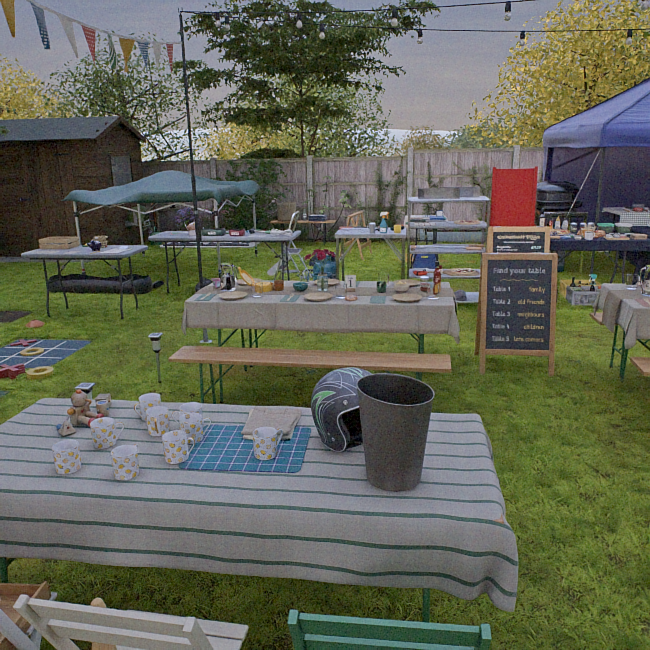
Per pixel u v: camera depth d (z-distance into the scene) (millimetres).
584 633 2275
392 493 1830
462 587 1709
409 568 1737
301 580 2576
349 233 6703
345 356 3962
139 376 5006
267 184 12167
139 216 10470
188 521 1814
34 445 2182
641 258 7000
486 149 11408
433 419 2314
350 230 6943
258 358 3961
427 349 5449
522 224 6531
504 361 5157
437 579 1740
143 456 2086
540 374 4816
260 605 2413
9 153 10509
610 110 8079
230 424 2314
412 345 5574
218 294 4396
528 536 2842
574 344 5528
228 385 4772
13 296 7847
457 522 1696
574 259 9485
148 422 2223
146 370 5106
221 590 2553
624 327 3914
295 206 11338
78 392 2319
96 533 1878
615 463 3471
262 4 11402
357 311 4056
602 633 2266
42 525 1892
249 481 1914
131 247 6802
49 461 2066
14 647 1688
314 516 1751
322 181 12025
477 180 11351
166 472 1978
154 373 5038
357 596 2501
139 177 11962
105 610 1350
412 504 1765
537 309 4768
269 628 2315
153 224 12760
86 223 10657
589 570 2607
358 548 1752
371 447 1829
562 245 6605
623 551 2739
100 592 2557
